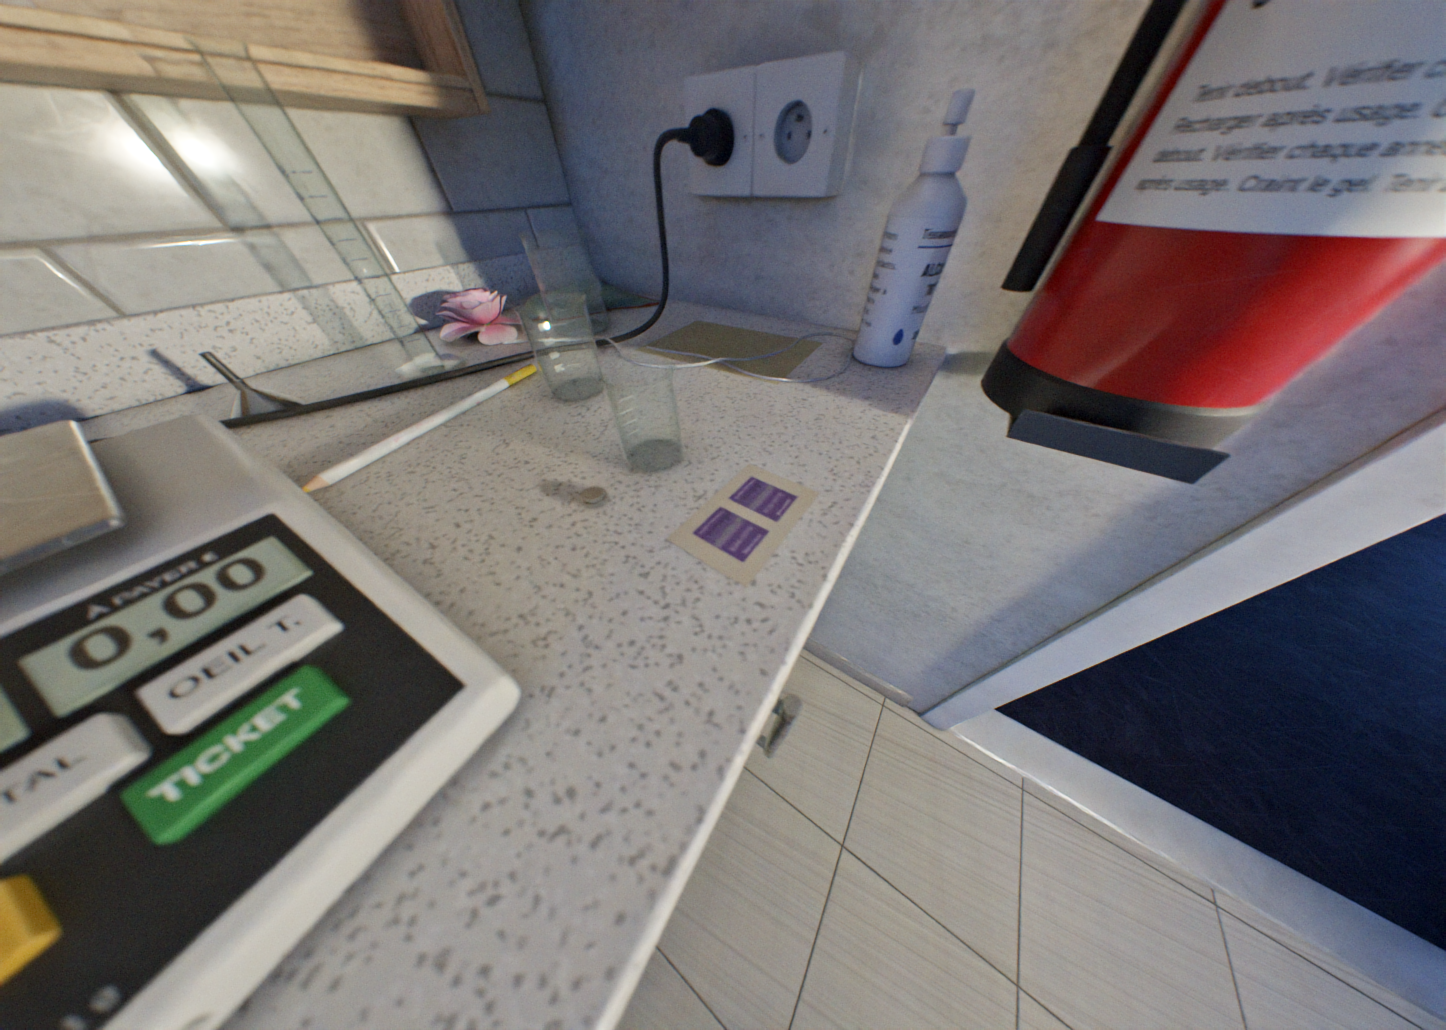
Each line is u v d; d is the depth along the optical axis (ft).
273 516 0.402
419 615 0.372
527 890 0.294
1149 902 2.175
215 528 0.384
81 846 0.239
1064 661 1.734
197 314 0.967
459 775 0.352
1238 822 2.435
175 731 0.275
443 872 0.302
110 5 0.753
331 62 0.867
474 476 0.706
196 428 0.542
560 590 0.508
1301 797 2.527
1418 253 0.456
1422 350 0.747
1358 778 2.601
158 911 0.229
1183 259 0.541
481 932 0.278
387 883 0.298
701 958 2.041
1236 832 2.399
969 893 2.213
